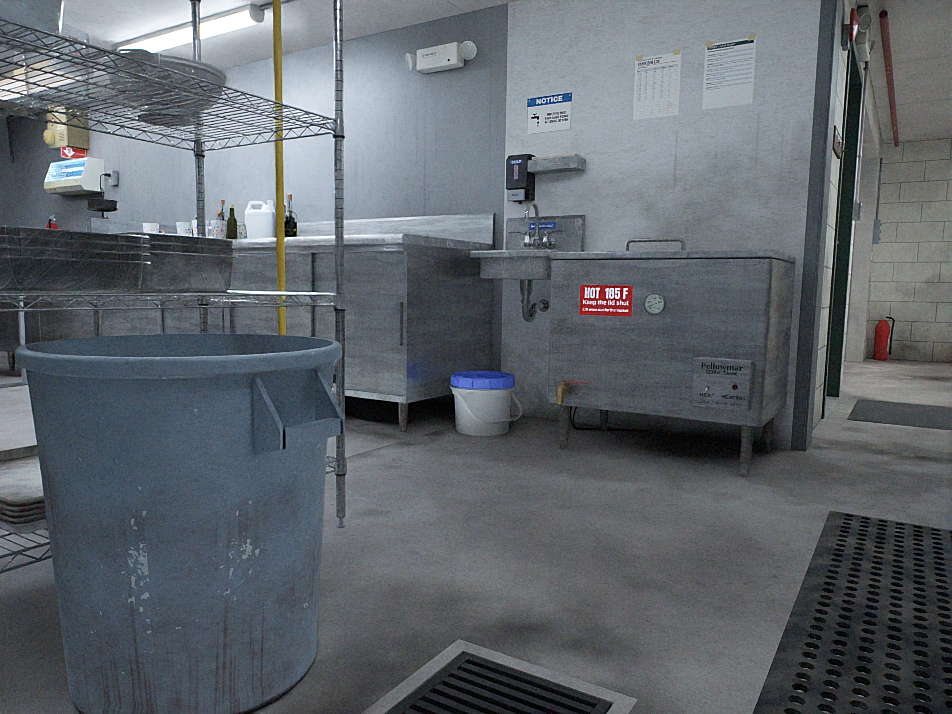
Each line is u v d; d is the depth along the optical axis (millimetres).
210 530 1017
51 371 957
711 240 3132
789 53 2901
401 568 1685
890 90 5082
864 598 1535
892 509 2210
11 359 5249
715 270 2518
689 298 2576
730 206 3077
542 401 3658
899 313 7236
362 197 4189
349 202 4247
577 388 2848
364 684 1192
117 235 1386
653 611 1481
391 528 1963
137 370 939
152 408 962
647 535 1940
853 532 1959
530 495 2297
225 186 4834
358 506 2154
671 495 2322
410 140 3965
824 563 1732
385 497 2250
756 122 2991
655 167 3238
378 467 2621
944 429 3534
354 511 2105
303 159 4419
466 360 3578
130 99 1814
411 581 1612
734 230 3076
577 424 3516
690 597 1551
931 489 2444
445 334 3399
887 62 4470
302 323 3483
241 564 1056
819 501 2282
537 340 3643
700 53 3089
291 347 1393
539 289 3611
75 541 1019
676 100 3160
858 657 1291
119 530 998
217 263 1918
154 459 976
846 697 1158
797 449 3008
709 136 3098
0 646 1297
